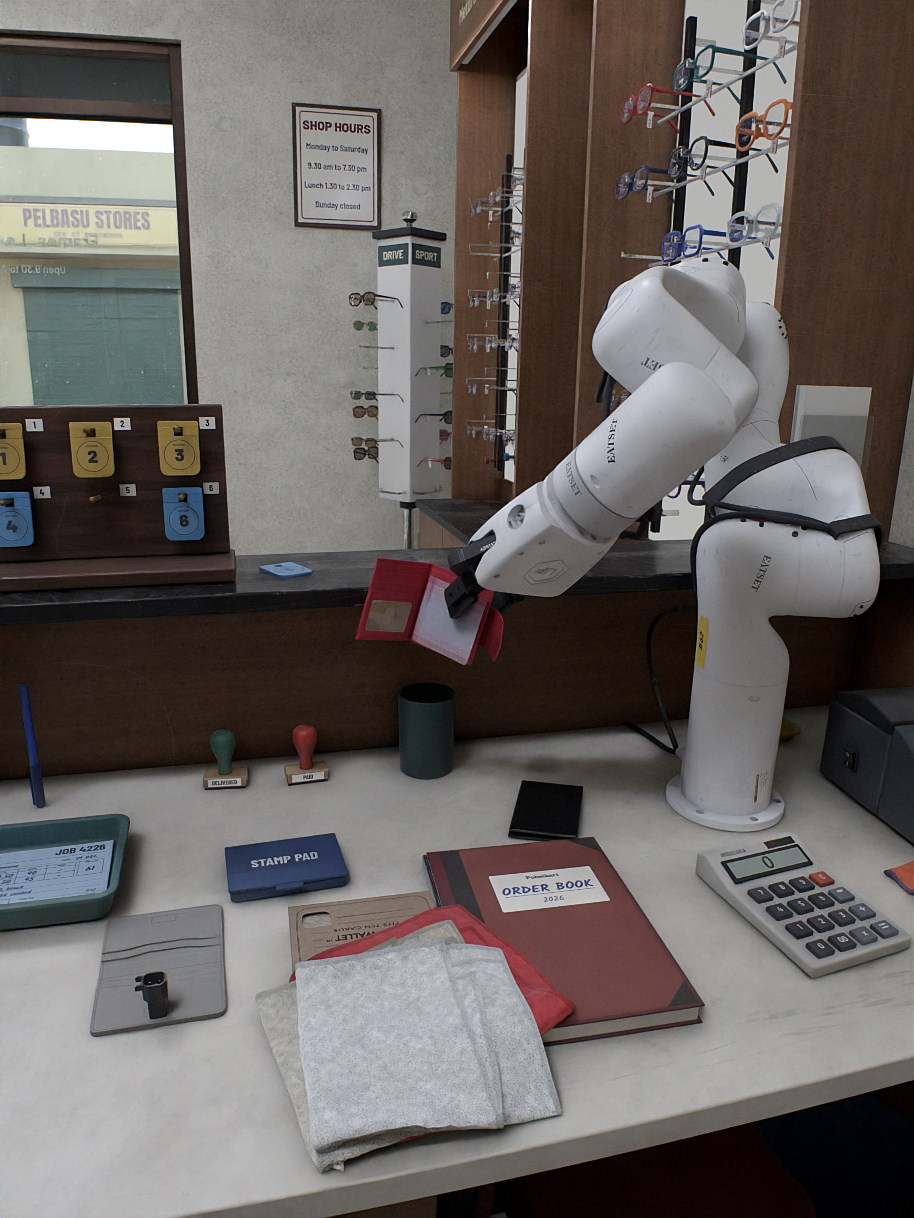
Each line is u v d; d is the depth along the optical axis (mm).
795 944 662
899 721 849
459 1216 962
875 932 676
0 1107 513
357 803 903
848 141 1054
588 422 1801
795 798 925
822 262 1093
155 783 937
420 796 921
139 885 750
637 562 971
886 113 1055
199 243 3047
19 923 678
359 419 3372
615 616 1067
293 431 3323
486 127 2584
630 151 1659
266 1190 466
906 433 1197
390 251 2880
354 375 3318
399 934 652
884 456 1201
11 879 738
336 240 3159
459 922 675
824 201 1069
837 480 838
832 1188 1154
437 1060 535
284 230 3105
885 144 1067
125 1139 495
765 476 852
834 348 1133
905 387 1178
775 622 1130
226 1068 552
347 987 597
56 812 870
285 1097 530
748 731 839
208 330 3140
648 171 1479
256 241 3092
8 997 608
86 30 2764
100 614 784
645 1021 591
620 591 911
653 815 887
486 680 1049
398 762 1000
